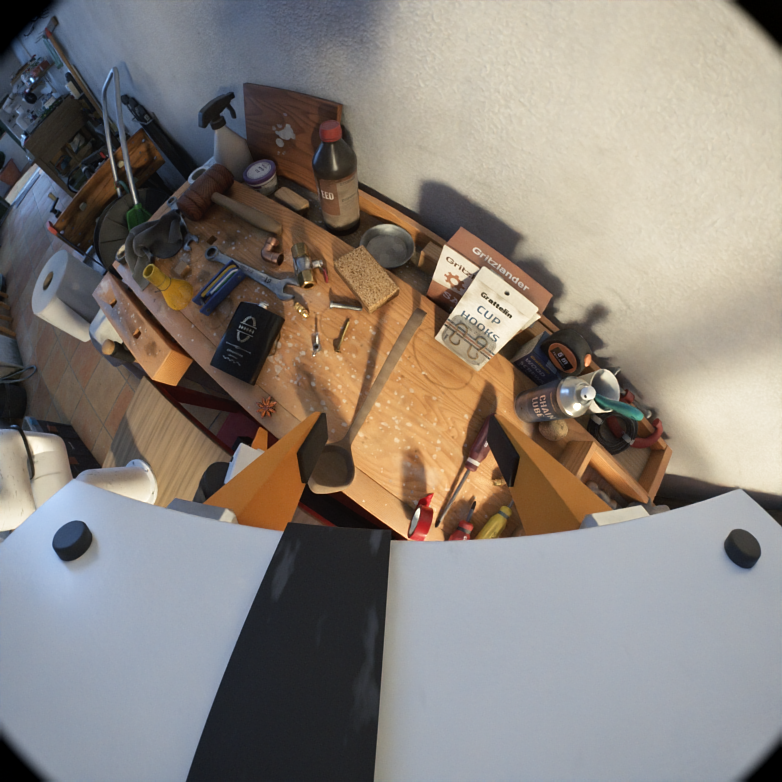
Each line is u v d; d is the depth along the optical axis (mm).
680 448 506
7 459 184
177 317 470
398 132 379
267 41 256
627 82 125
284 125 440
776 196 78
